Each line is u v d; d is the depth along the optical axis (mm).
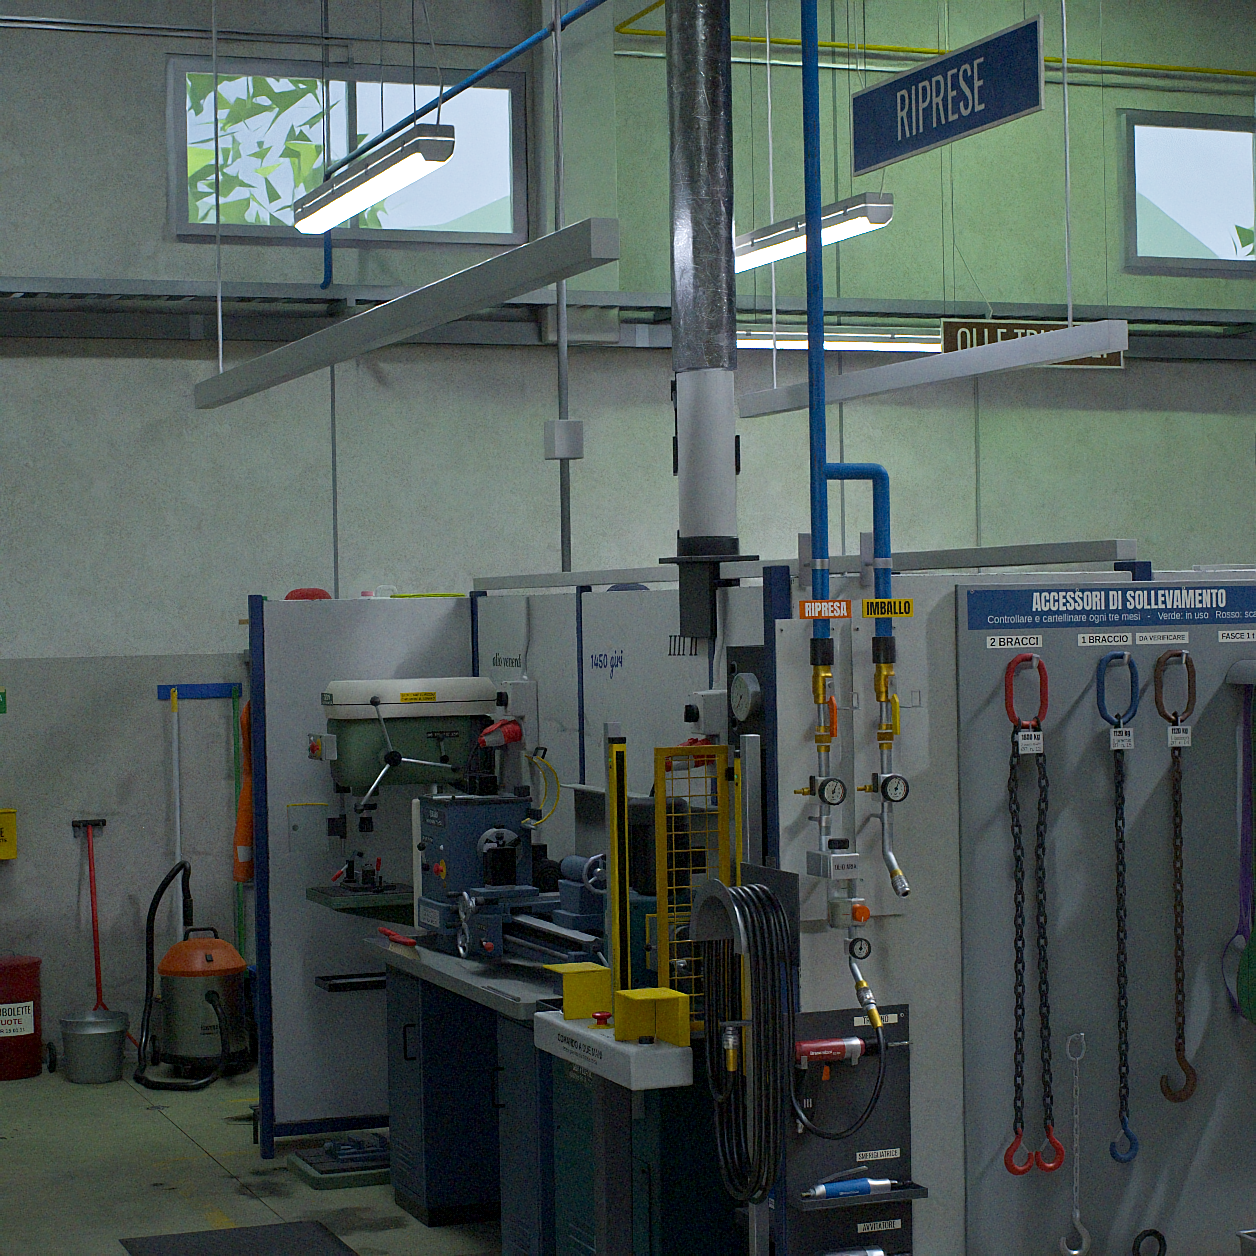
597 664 8007
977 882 5033
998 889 5050
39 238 10883
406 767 8607
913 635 5004
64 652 10918
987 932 5041
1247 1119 5252
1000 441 12488
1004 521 12495
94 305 10964
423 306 6138
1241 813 5246
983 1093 5038
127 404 11013
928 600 5016
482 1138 7898
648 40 11852
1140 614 5163
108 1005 10980
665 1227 5988
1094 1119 5125
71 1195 8366
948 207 12392
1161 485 12805
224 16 11161
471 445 11551
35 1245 7696
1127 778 5152
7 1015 10492
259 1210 8116
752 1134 5052
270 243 11242
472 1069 7888
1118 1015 5145
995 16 12485
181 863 10785
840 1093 4942
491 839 7831
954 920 5035
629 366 11816
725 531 7174
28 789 10864
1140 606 5163
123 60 11007
